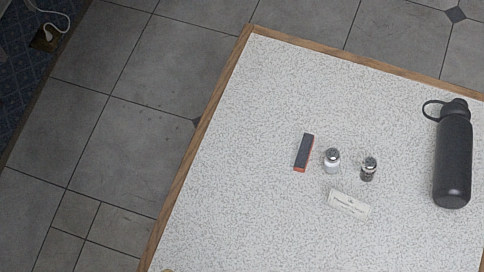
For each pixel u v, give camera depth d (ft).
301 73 5.064
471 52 8.366
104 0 7.901
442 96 5.164
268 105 4.902
